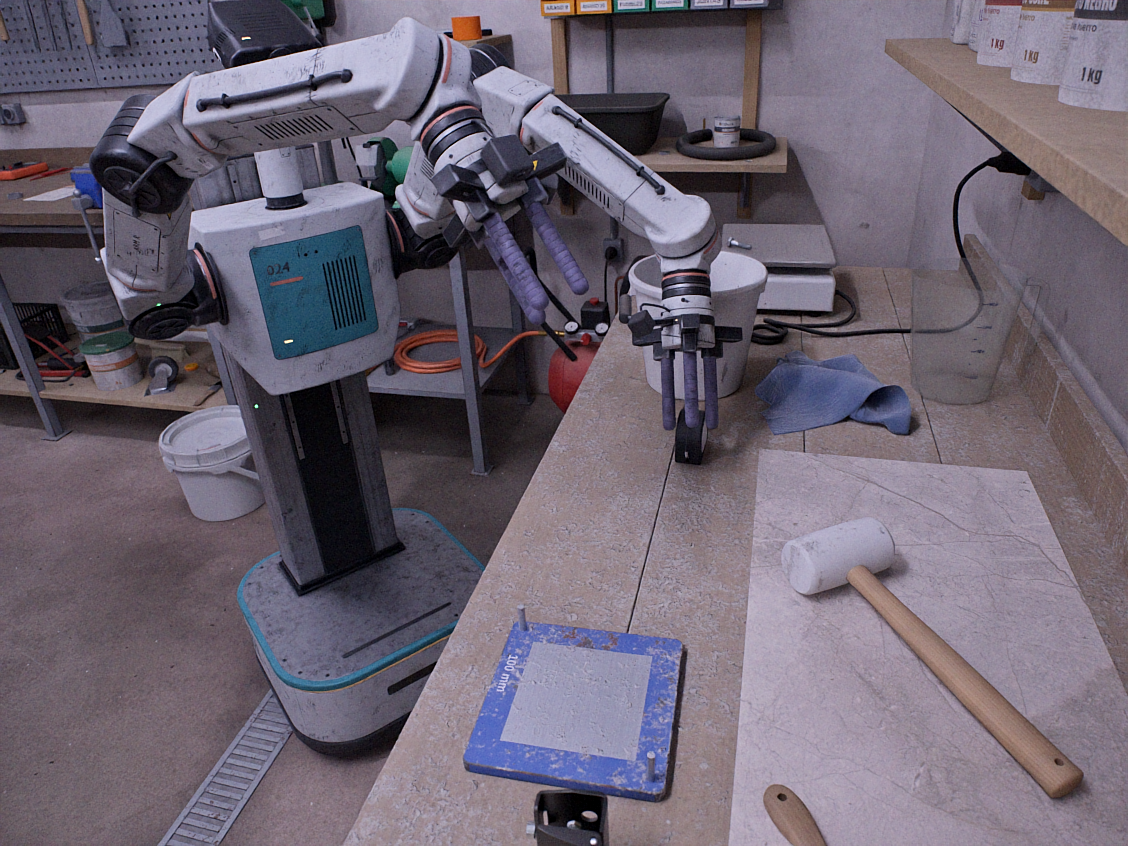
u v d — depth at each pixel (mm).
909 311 1463
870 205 2455
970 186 1751
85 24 2709
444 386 2520
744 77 2345
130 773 1636
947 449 1039
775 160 2093
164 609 2090
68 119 3034
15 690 1853
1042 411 1090
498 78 1067
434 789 633
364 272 1342
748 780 623
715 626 778
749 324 1152
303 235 1248
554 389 2593
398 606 1679
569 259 698
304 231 1247
